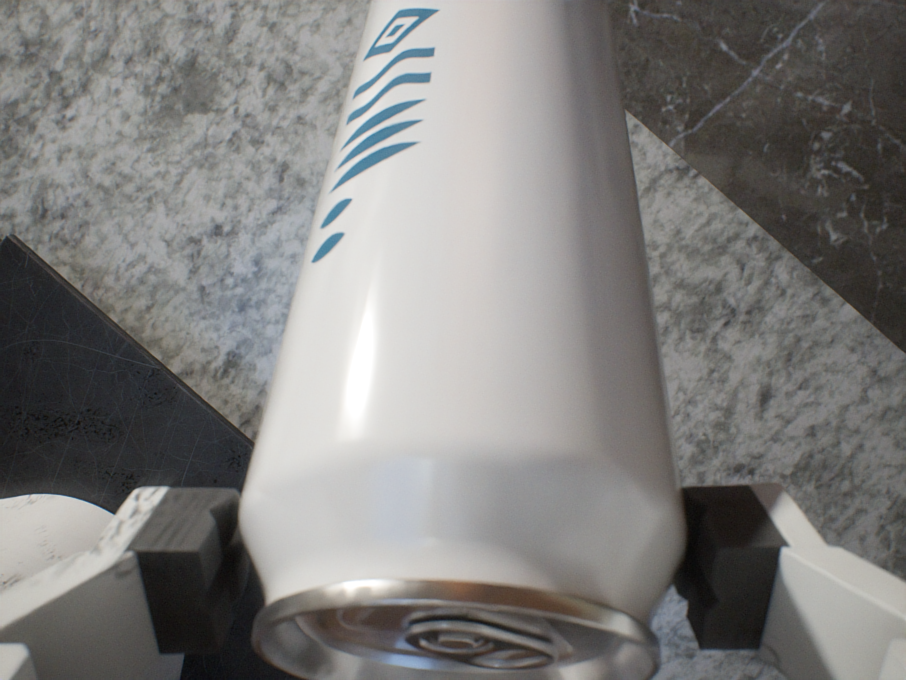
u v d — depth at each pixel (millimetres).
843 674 85
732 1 366
